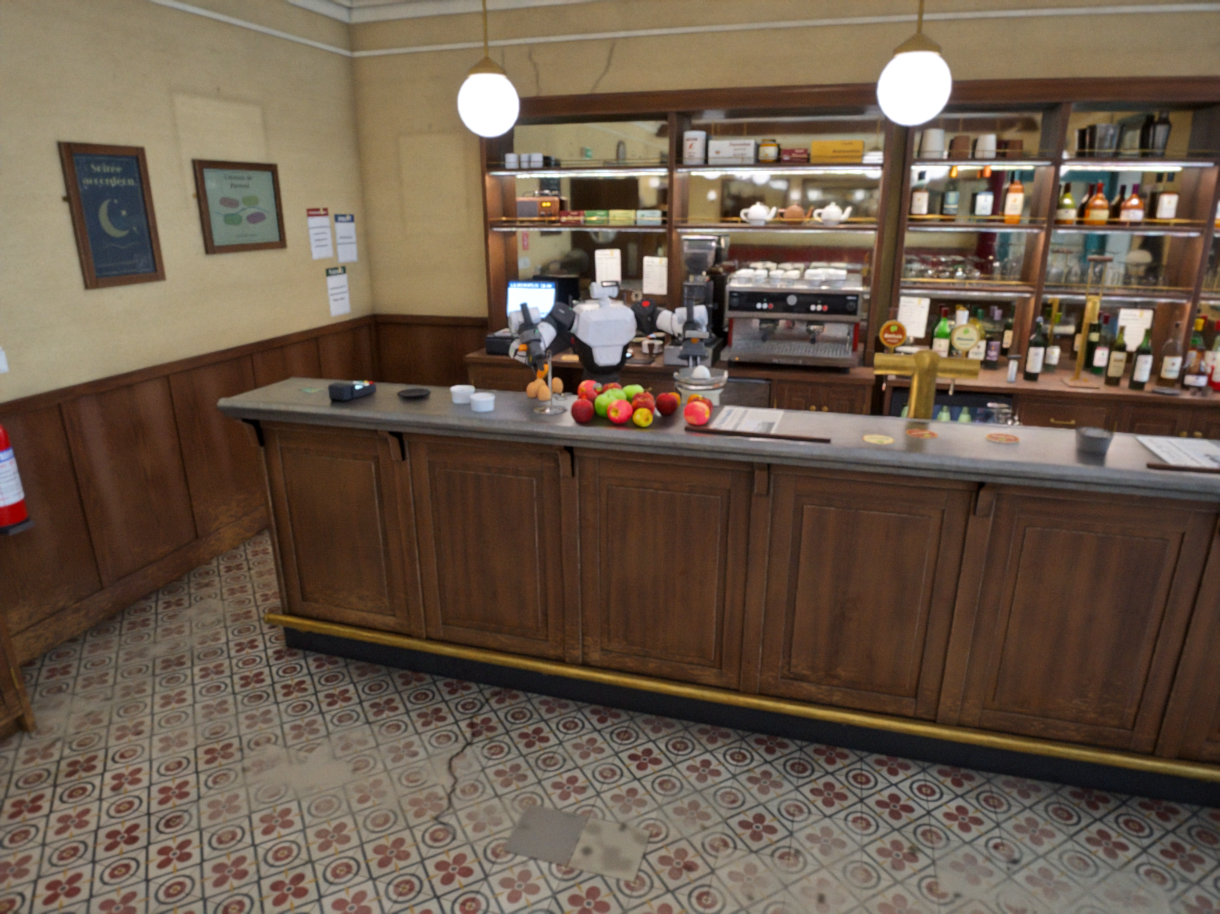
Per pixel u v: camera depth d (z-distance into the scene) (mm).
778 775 2503
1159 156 3634
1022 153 3812
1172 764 2201
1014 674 2386
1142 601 2208
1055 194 3737
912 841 2229
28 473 3072
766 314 4109
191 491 3895
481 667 2966
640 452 2501
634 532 2617
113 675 3038
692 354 3166
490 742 2667
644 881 2106
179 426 3786
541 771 2528
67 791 2416
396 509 2871
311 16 4418
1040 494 2184
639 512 2589
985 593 2332
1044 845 2201
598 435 2381
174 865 2145
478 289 5041
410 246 5087
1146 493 2004
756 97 3956
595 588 2726
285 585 3152
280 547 3096
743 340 4331
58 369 3158
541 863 2167
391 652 3076
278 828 2285
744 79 4208
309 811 2352
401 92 4785
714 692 2574
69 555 3278
